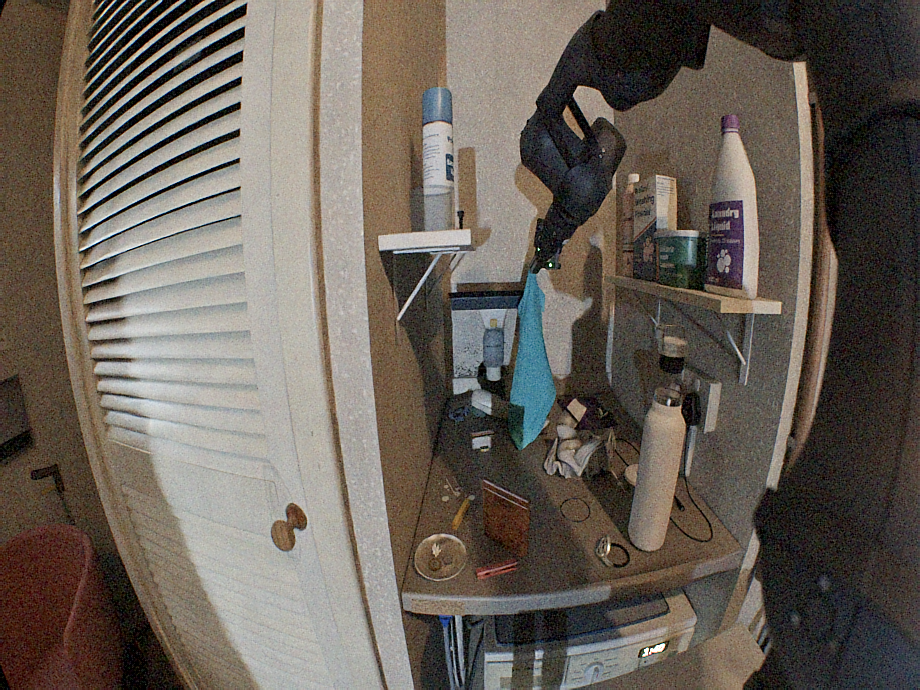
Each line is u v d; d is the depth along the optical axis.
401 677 0.480
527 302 0.800
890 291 0.059
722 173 0.384
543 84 0.966
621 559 0.468
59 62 0.488
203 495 0.426
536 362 0.800
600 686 0.310
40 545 0.388
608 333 1.102
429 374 0.803
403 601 0.446
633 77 0.293
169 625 0.533
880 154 0.060
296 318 0.343
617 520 0.553
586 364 1.125
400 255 0.521
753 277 0.362
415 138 0.631
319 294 0.363
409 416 0.572
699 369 0.595
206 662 0.546
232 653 0.521
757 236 0.354
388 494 0.425
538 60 0.951
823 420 0.082
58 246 0.346
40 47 0.373
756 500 0.400
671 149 0.651
